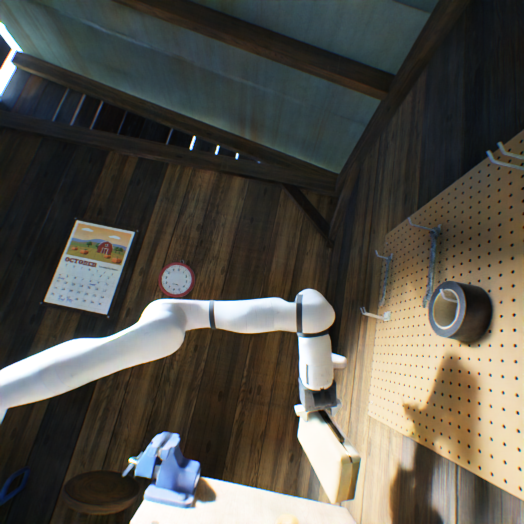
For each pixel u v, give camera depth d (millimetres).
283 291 1933
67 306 1824
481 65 789
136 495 1353
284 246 2014
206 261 1961
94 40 1971
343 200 1850
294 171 2117
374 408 913
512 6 716
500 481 468
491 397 514
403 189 1100
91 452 1645
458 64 902
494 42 756
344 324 1430
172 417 1708
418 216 894
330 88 1611
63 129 2118
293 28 1402
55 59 2314
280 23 1405
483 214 625
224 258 1973
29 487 1587
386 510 790
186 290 1855
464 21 922
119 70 2153
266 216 2064
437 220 789
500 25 747
